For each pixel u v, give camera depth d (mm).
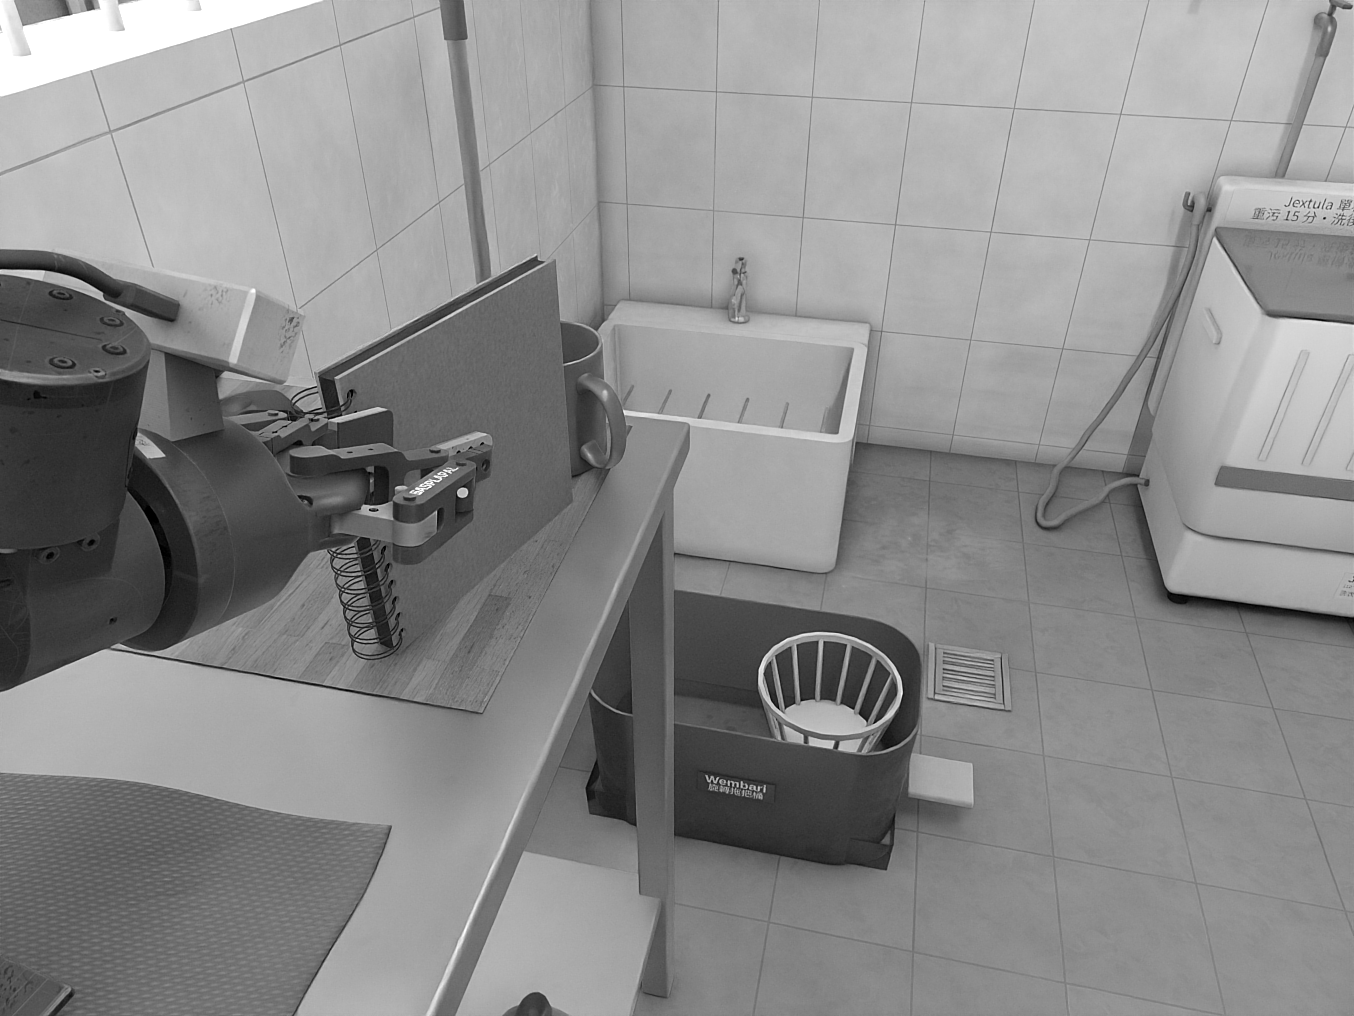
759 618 1577
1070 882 1449
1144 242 2048
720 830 1476
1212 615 1933
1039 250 2104
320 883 482
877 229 2154
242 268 1050
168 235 937
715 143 2126
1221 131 1904
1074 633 1889
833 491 1909
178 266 955
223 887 480
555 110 1904
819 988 1317
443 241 1507
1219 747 1660
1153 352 2173
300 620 637
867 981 1325
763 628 1586
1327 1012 1293
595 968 1108
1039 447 2361
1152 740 1672
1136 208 2015
